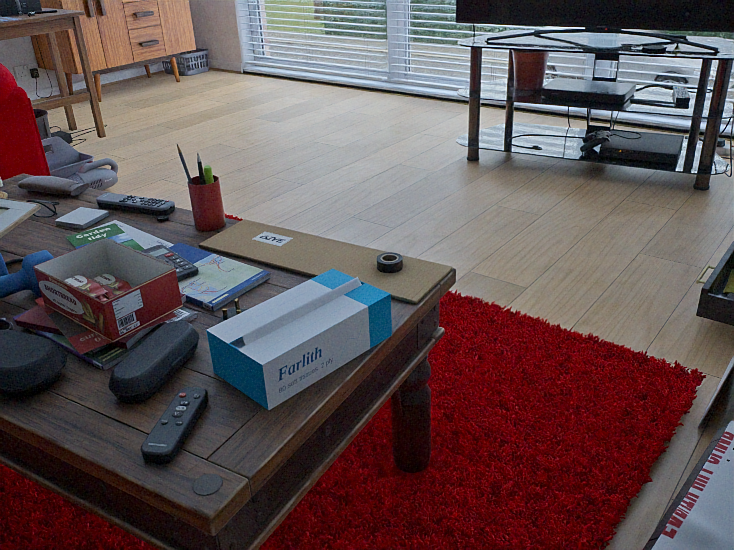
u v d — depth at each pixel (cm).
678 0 252.1
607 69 337.4
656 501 127.4
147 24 437.2
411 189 274.7
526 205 255.4
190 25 463.0
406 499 127.6
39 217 147.7
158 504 76.3
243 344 91.5
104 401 90.0
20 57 425.3
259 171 301.5
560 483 128.5
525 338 172.5
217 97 429.5
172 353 93.2
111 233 137.8
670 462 136.1
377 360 99.1
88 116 399.9
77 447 82.2
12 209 131.7
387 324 99.6
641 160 269.1
